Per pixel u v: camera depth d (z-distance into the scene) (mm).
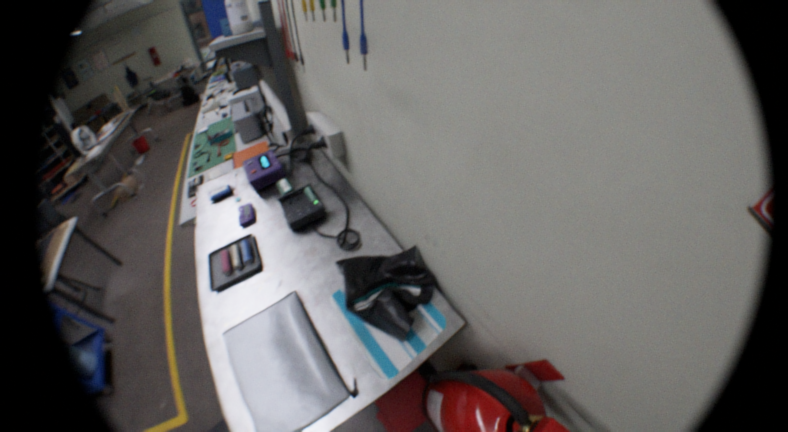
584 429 207
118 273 1100
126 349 760
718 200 60
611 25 77
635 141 94
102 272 1059
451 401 254
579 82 108
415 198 352
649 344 113
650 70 71
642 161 94
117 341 767
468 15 144
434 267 410
